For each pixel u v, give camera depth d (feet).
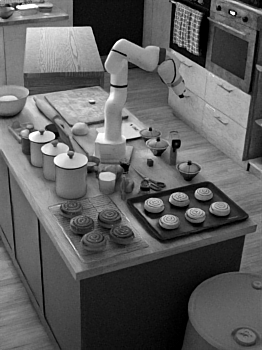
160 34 20.643
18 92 10.677
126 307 7.417
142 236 7.291
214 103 15.333
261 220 12.958
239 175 14.724
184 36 15.514
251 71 13.449
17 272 11.168
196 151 15.819
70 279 7.304
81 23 19.804
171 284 7.574
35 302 9.550
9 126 9.774
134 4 20.301
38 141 8.545
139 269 7.188
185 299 7.842
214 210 7.675
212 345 6.469
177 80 8.291
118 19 20.320
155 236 7.298
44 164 8.361
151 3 19.976
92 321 7.275
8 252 10.988
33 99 10.882
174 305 7.803
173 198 7.862
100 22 20.085
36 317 10.108
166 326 7.945
